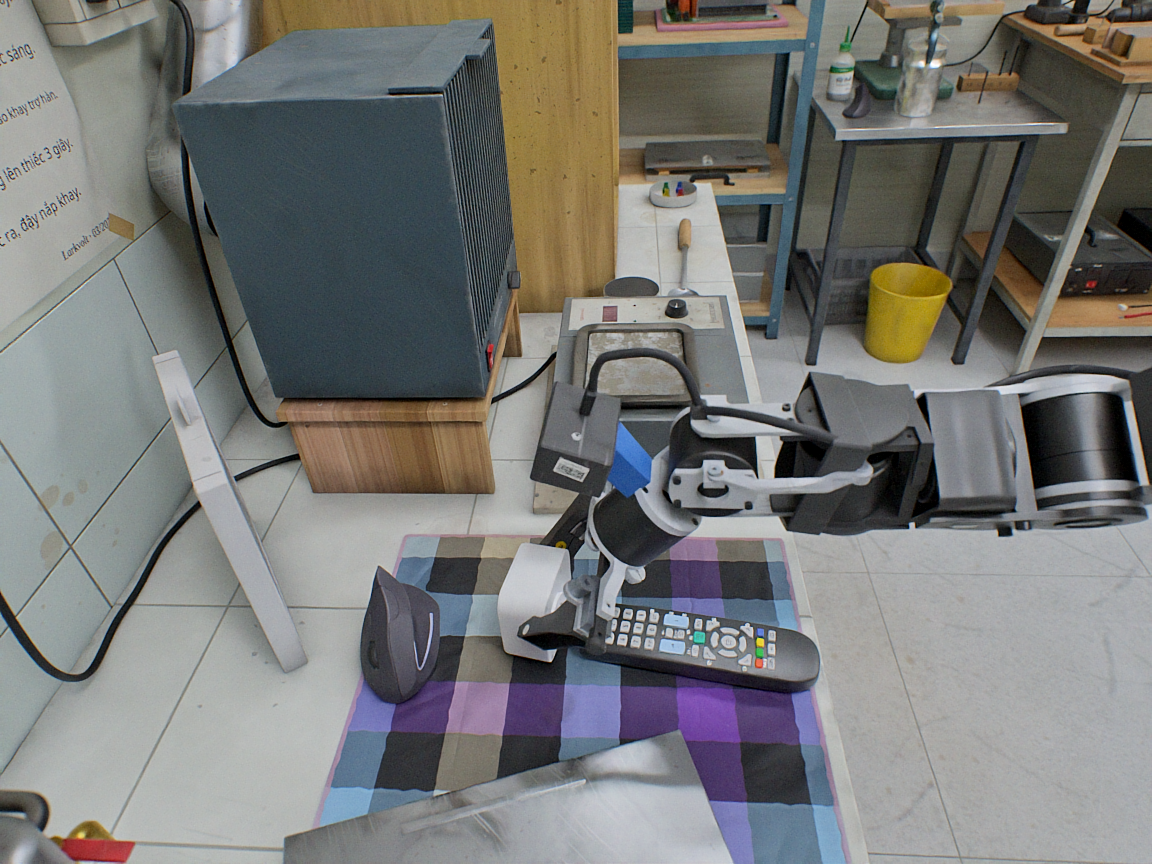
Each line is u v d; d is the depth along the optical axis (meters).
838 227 2.043
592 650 0.477
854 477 0.423
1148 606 1.573
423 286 0.623
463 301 0.629
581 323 0.838
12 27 0.568
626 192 1.382
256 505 0.767
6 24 0.562
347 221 0.591
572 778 0.494
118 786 0.541
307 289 0.631
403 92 0.533
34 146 0.589
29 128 0.584
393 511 0.750
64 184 0.620
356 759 0.547
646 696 0.575
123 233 0.692
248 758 0.553
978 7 1.922
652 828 0.471
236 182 0.576
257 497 0.776
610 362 0.768
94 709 0.591
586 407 0.470
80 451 0.638
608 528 0.507
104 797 0.535
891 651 1.518
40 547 0.594
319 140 0.552
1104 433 0.428
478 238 0.658
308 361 0.677
